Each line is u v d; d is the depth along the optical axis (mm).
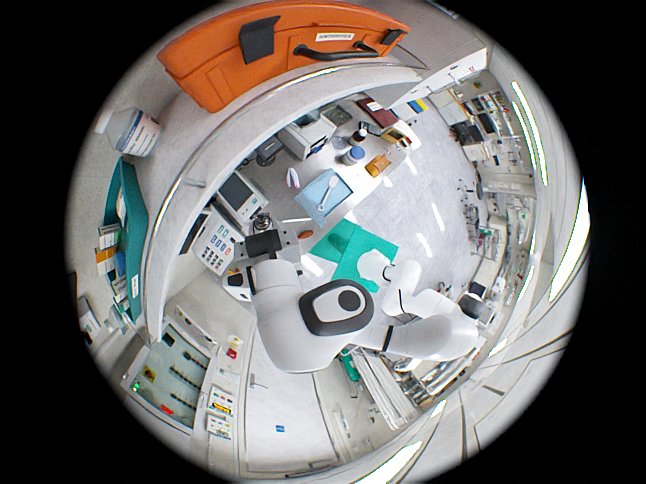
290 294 199
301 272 257
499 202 1715
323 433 383
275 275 207
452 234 2129
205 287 1238
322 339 162
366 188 687
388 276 603
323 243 1639
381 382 1147
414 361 1566
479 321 1742
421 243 1956
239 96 88
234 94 77
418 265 511
